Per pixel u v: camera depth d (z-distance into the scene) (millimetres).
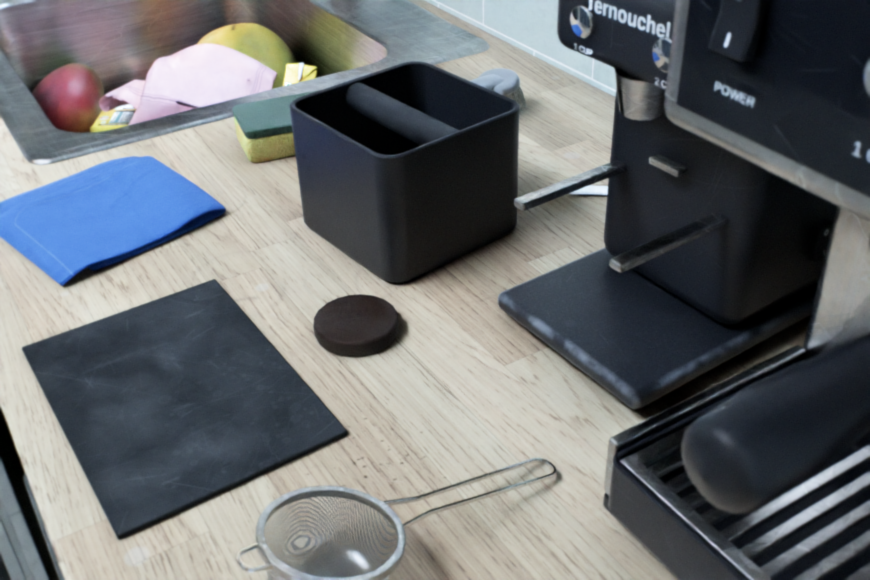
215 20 1407
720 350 595
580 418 578
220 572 491
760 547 421
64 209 783
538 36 1044
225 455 555
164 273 721
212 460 552
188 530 515
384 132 789
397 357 631
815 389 287
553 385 604
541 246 738
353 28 1152
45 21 1287
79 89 1242
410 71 778
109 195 803
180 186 795
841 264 489
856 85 297
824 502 441
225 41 1253
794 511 478
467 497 529
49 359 633
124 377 616
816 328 518
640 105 532
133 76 1379
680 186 590
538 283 658
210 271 722
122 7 1331
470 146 678
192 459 553
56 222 762
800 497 445
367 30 1133
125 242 743
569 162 850
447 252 711
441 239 700
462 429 573
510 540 503
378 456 557
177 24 1381
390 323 642
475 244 728
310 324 664
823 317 511
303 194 746
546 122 919
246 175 847
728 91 342
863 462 463
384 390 604
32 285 713
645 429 480
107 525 519
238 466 548
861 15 288
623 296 643
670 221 608
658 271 635
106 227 759
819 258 604
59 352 639
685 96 362
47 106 1224
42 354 638
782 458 275
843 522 431
